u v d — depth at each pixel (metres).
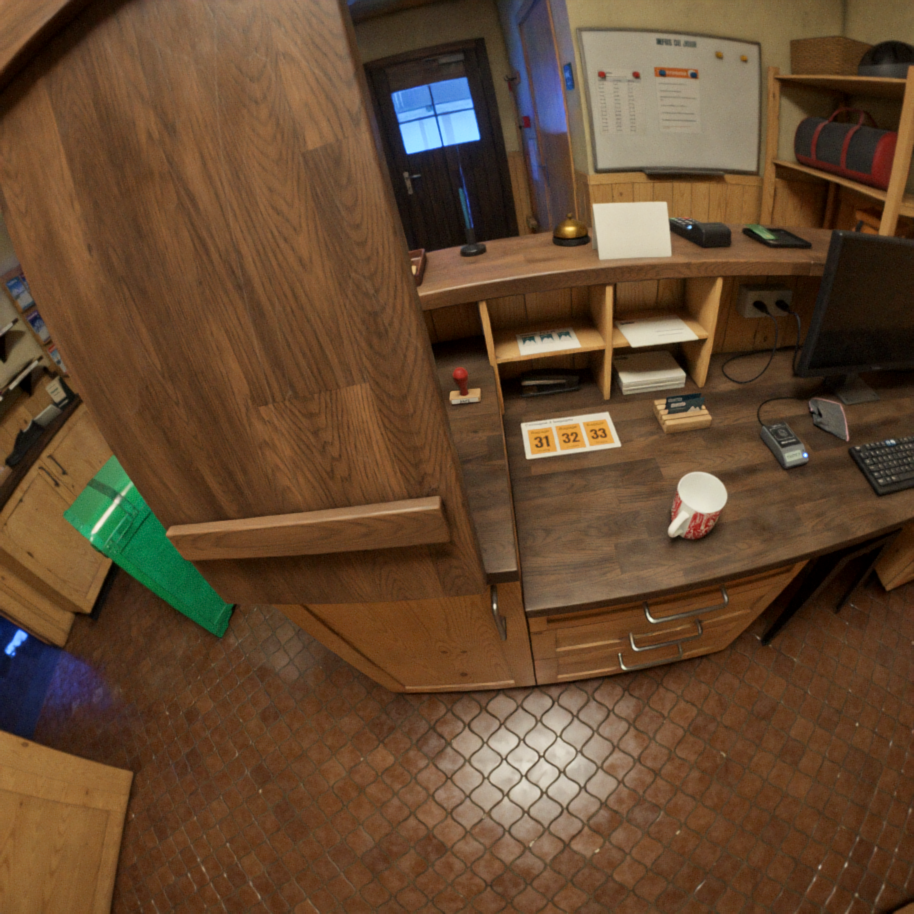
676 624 0.799
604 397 0.903
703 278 0.731
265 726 1.196
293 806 0.979
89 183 0.207
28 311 1.500
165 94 0.177
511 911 0.680
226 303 0.282
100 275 0.257
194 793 1.003
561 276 0.695
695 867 0.647
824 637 0.977
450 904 0.718
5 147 0.164
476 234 3.332
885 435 0.636
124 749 1.120
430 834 0.886
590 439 0.830
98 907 0.571
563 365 1.010
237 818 0.942
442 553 0.441
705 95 1.086
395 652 0.858
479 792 0.963
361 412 0.340
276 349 0.307
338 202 0.241
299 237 0.255
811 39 0.659
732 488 0.669
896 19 0.451
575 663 0.958
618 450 0.796
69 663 1.449
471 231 0.804
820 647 0.961
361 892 0.761
